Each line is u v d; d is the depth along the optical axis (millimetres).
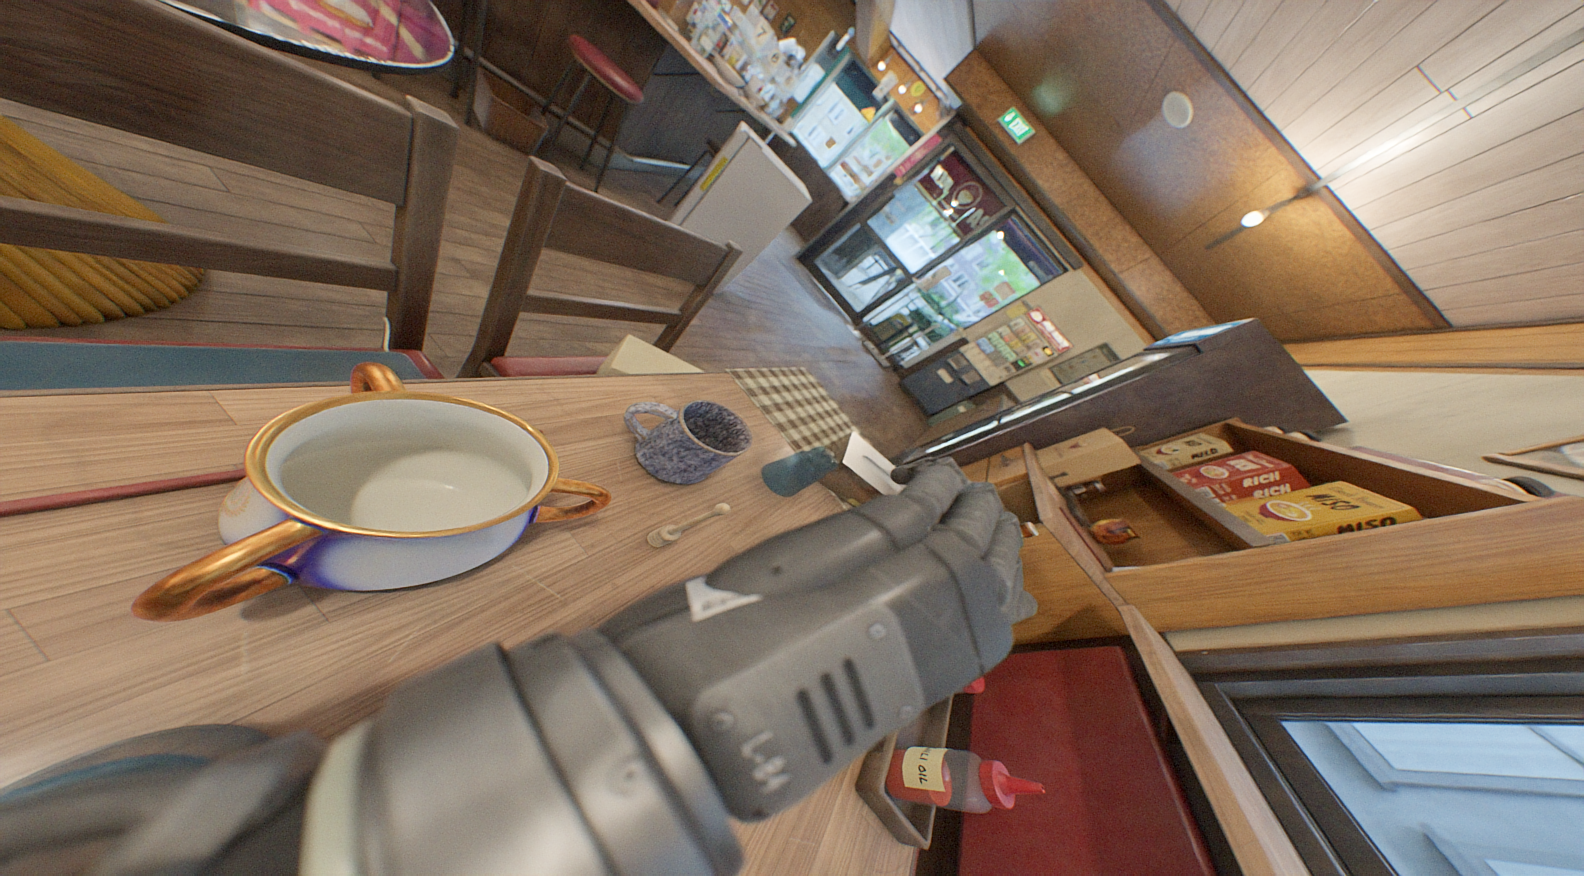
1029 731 724
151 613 122
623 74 1726
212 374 367
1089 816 556
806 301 3790
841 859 297
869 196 4103
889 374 4398
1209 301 2915
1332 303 1989
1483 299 1416
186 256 346
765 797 59
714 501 431
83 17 231
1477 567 604
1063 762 643
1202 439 1319
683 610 68
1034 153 3164
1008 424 1704
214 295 740
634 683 54
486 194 1460
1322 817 521
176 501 186
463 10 1457
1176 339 1608
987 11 2619
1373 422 1230
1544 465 789
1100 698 720
